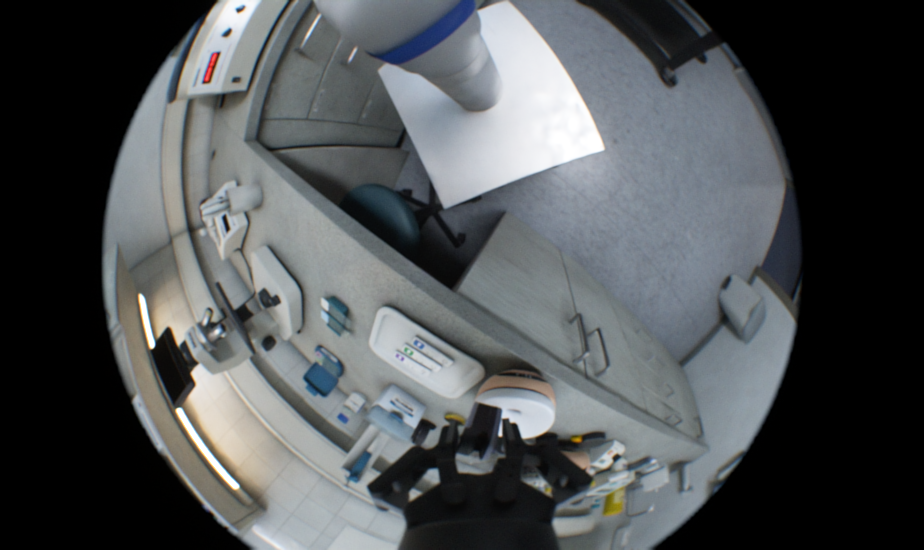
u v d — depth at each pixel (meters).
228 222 0.365
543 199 0.983
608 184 0.831
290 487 0.238
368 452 0.383
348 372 0.485
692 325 0.828
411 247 0.620
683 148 0.558
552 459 0.091
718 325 0.690
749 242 0.416
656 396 0.394
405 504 0.067
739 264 0.514
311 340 0.499
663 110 0.531
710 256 0.656
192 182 0.435
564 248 1.036
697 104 0.375
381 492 0.070
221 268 0.587
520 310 0.393
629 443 0.277
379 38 0.086
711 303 0.715
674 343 0.928
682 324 0.867
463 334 0.283
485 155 0.357
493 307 0.361
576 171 0.870
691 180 0.599
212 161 0.460
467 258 1.253
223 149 0.381
